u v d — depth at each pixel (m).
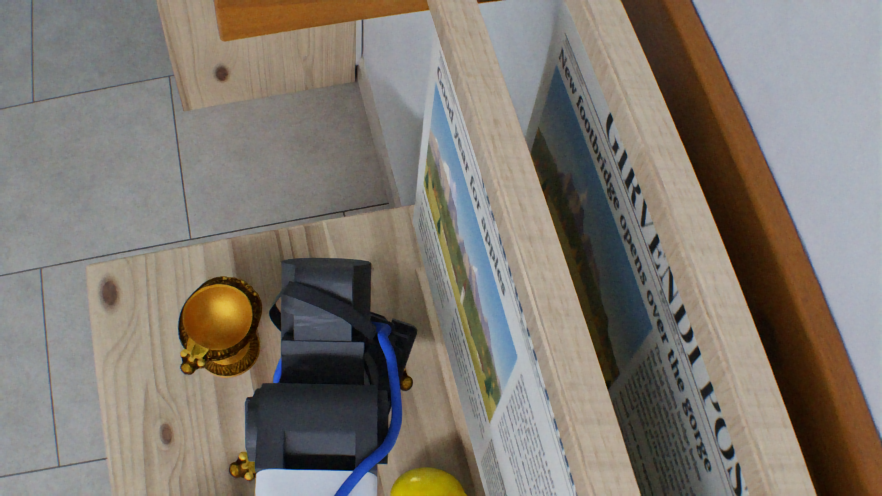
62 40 2.051
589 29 0.502
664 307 0.496
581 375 0.407
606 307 0.585
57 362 1.728
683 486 0.511
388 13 0.585
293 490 0.512
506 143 0.455
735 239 0.521
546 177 0.656
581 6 0.507
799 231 0.490
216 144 1.960
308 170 1.949
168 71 2.032
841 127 0.434
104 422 0.946
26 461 1.640
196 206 1.894
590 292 0.610
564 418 0.408
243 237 1.050
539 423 0.484
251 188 1.921
